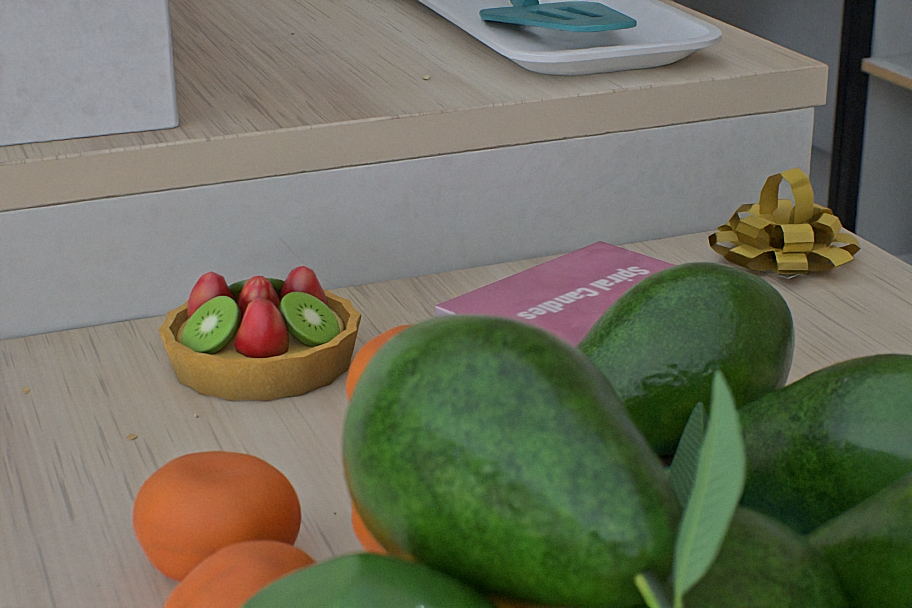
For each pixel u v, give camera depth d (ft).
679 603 1.071
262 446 2.004
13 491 1.907
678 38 2.742
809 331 2.306
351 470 1.252
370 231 2.479
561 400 1.162
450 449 1.164
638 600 1.115
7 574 1.738
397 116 2.428
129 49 2.313
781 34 10.881
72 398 2.138
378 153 2.437
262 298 2.169
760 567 1.230
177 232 2.366
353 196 2.447
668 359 1.850
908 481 1.343
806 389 1.677
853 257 2.573
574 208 2.596
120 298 2.371
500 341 1.220
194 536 1.630
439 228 2.520
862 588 1.334
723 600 1.177
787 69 2.649
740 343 1.859
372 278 2.510
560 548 1.099
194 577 1.441
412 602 1.107
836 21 10.247
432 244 2.526
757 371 1.870
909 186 8.732
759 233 2.571
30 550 1.783
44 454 1.992
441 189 2.497
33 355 2.268
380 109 2.459
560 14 2.808
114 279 2.357
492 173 2.519
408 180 2.471
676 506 1.109
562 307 2.248
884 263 2.547
